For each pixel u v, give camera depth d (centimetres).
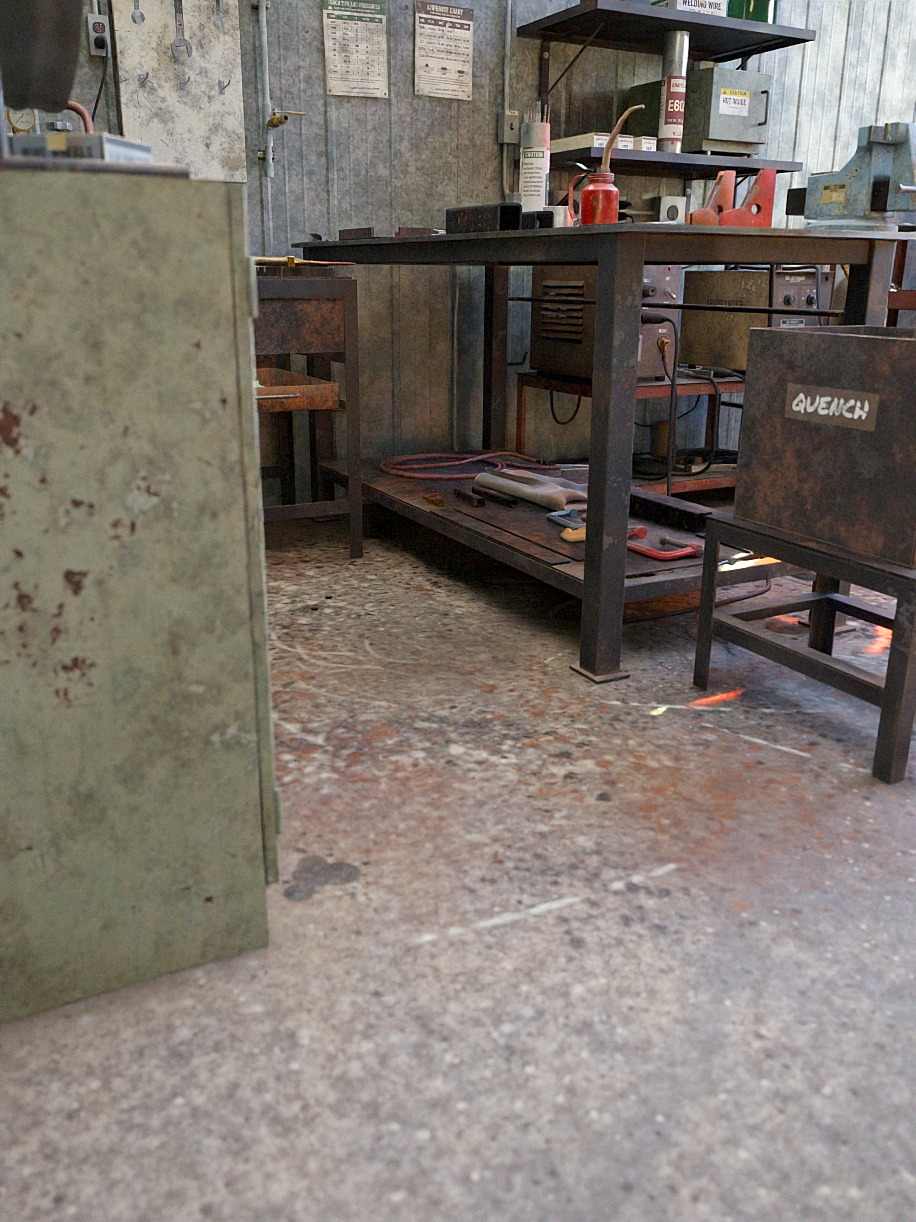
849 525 177.9
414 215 359.8
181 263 104.4
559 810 165.1
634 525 266.1
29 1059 112.2
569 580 222.9
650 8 327.0
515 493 295.4
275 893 142.5
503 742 188.9
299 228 342.6
